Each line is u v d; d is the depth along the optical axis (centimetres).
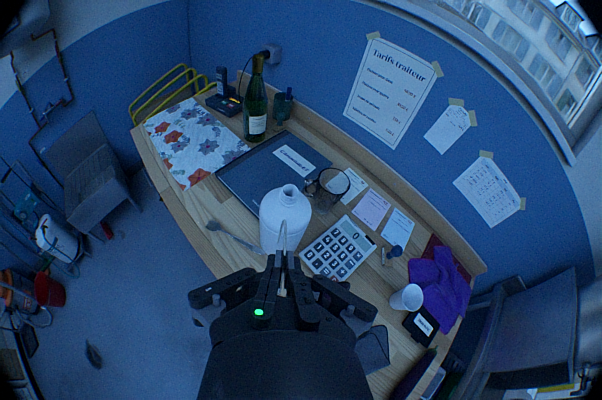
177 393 67.2
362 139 64.6
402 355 38.5
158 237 117.1
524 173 28.4
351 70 50.8
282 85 73.3
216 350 6.3
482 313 58.6
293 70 64.8
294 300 12.0
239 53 76.1
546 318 16.7
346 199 60.1
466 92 31.7
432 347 39.8
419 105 43.6
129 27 52.4
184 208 49.4
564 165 15.7
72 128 61.9
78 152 75.9
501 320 36.3
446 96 36.5
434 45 29.9
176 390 68.2
